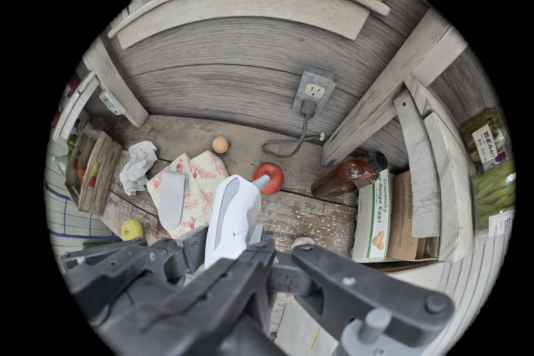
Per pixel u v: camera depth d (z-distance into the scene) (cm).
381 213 32.3
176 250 5.7
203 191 33.0
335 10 8.5
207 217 32.6
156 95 31.0
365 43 13.0
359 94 24.2
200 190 32.8
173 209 30.5
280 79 26.1
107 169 25.9
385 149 38.4
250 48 19.0
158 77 23.8
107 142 23.3
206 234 9.1
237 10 10.0
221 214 9.8
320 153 41.6
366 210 32.9
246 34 15.9
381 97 15.9
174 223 30.2
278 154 36.1
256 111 37.8
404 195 36.7
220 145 32.6
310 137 41.3
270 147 39.8
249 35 16.1
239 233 8.9
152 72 21.3
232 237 8.6
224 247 8.1
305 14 10.4
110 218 25.8
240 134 39.5
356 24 9.7
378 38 10.9
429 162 8.8
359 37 12.4
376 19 7.9
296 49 18.3
